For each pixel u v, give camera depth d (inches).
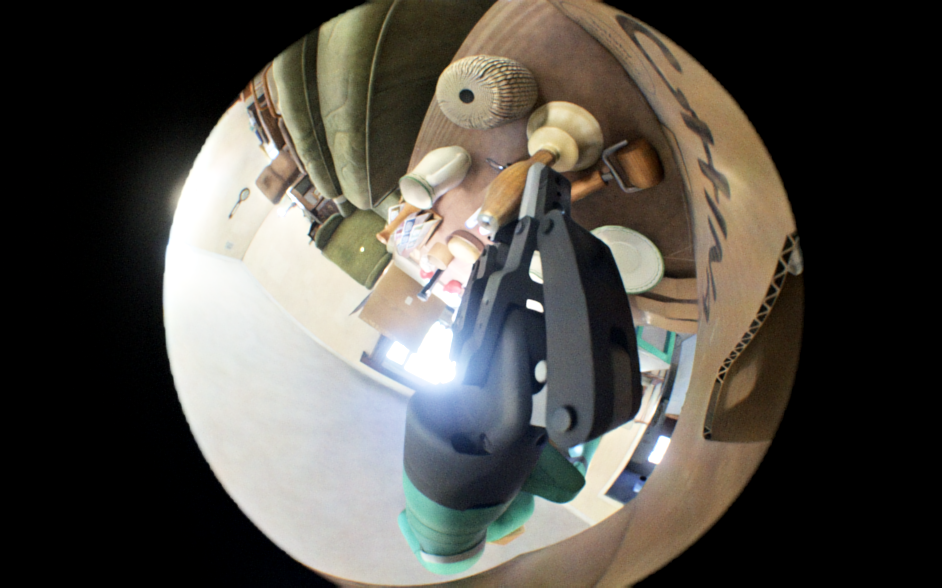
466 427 2.39
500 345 2.39
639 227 6.15
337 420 47.57
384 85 3.63
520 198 3.01
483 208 3.00
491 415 2.06
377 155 9.70
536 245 2.45
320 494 12.90
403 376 123.74
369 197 15.03
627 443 52.87
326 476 20.20
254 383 21.63
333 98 2.83
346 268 53.72
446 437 2.08
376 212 51.45
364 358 102.07
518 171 3.00
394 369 120.48
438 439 2.04
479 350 2.41
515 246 2.63
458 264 23.81
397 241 28.42
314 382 55.76
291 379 42.80
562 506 47.10
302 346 69.73
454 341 3.47
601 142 3.93
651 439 111.40
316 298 90.68
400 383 114.22
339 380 75.63
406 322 49.15
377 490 28.27
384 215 50.26
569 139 3.52
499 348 2.40
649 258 6.66
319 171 8.57
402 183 7.21
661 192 3.96
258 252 57.61
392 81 3.67
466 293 3.95
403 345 47.85
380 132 7.42
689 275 5.48
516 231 2.57
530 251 2.40
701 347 2.40
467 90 2.71
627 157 3.20
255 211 42.57
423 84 5.41
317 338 90.51
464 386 3.30
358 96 3.39
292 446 19.29
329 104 3.16
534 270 11.52
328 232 46.02
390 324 46.45
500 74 2.04
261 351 34.93
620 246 7.68
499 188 2.95
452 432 2.22
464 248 15.57
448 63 4.29
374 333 113.72
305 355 66.06
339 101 3.17
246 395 15.05
